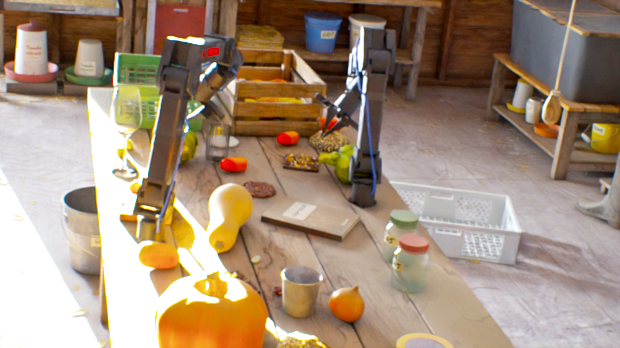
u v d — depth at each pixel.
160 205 2.301
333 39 6.172
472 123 6.070
